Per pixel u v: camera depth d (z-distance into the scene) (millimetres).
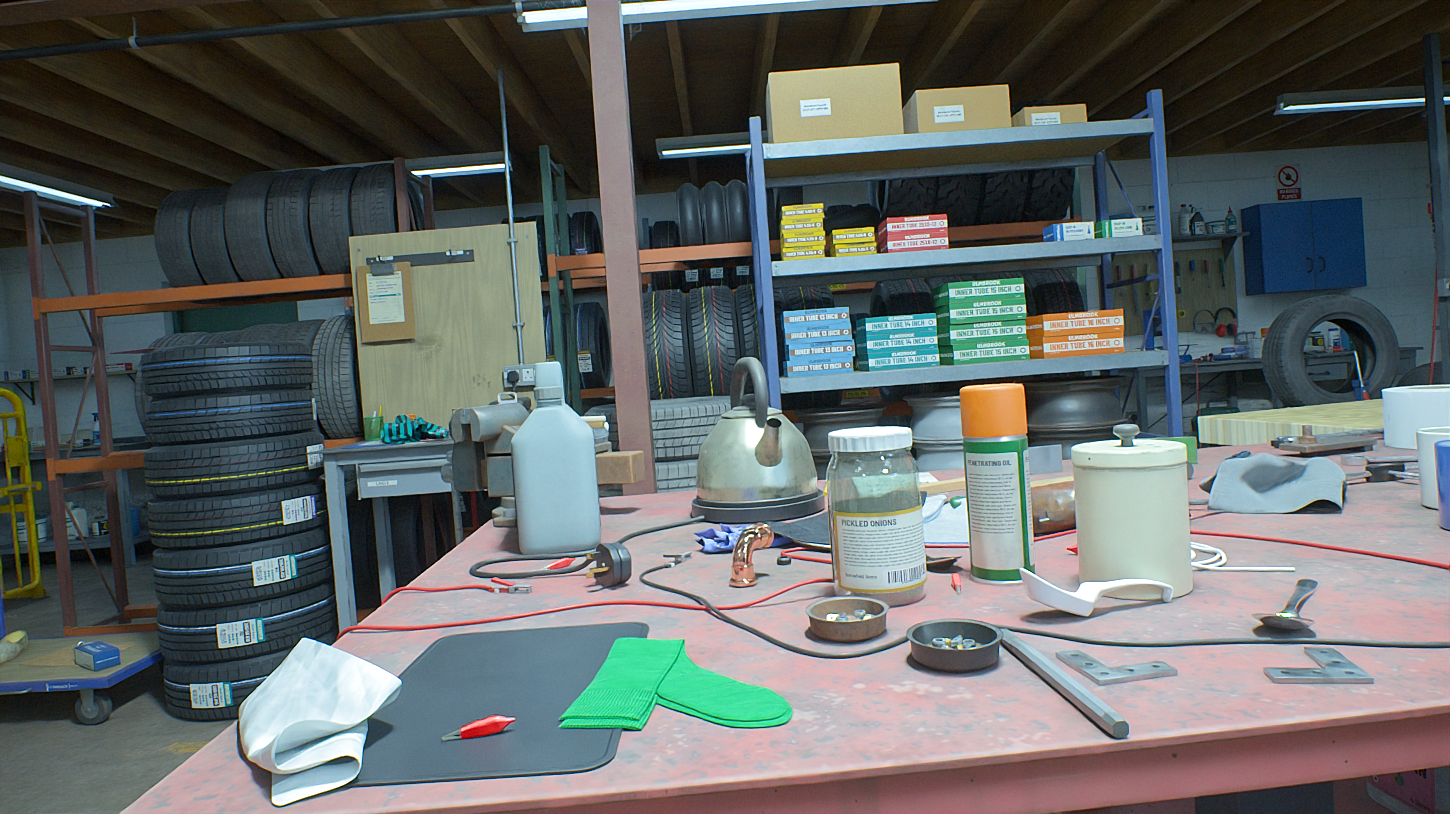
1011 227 3741
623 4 2891
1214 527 1021
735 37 3982
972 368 3023
